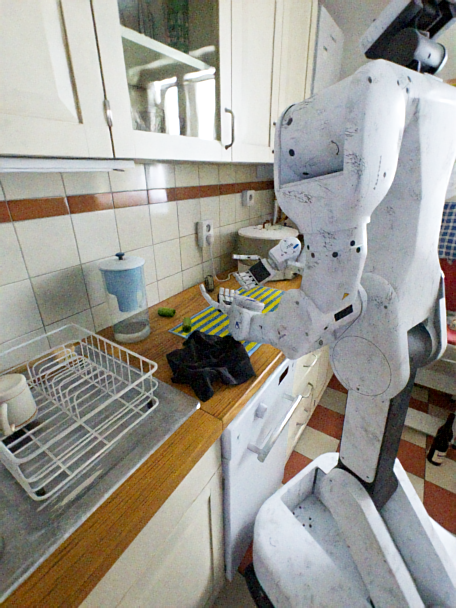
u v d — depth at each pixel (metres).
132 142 0.632
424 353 0.597
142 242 1.105
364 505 0.697
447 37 1.394
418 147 0.440
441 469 1.477
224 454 0.755
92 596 0.459
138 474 0.540
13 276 0.771
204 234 1.354
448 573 0.720
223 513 0.864
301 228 0.412
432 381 1.682
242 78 0.906
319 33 1.286
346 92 0.324
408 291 0.524
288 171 0.425
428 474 1.453
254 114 0.997
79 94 0.523
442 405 1.874
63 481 0.506
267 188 1.834
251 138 1.018
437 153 0.477
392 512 0.812
